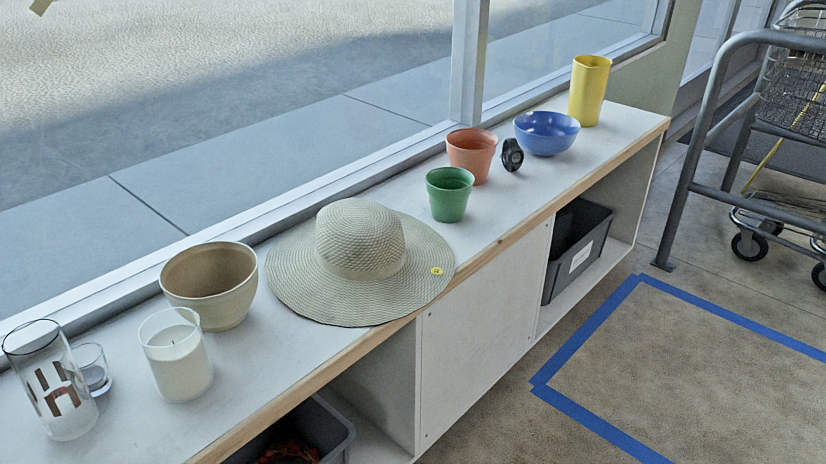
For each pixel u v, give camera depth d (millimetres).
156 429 820
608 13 5514
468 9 1495
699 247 2233
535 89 1913
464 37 1541
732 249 2167
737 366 1716
